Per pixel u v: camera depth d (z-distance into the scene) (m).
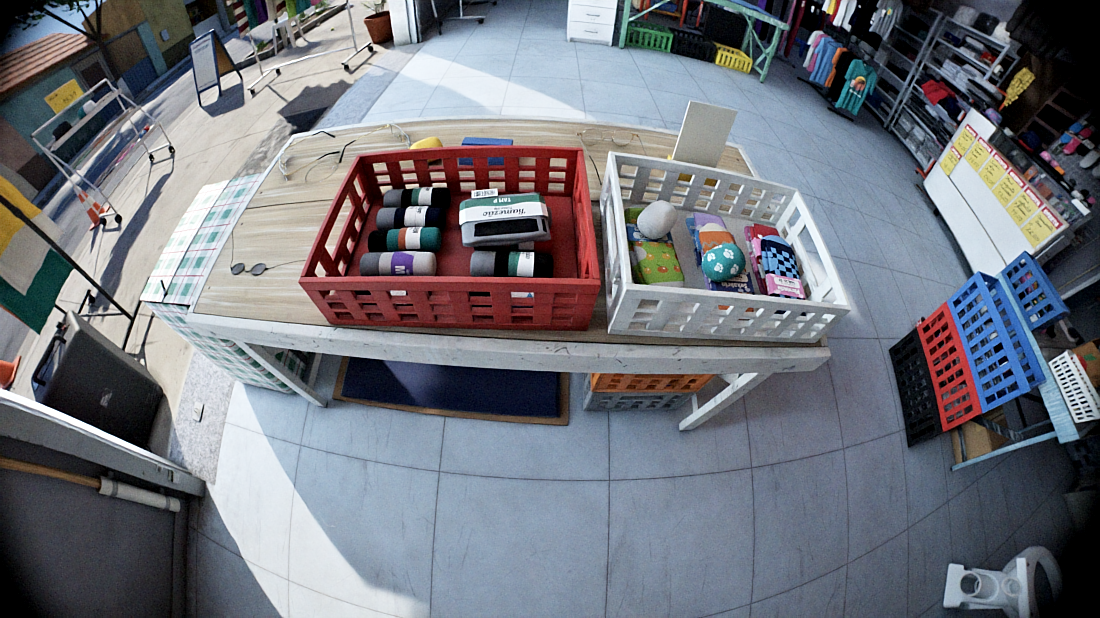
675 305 0.445
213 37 1.988
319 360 0.975
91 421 0.501
